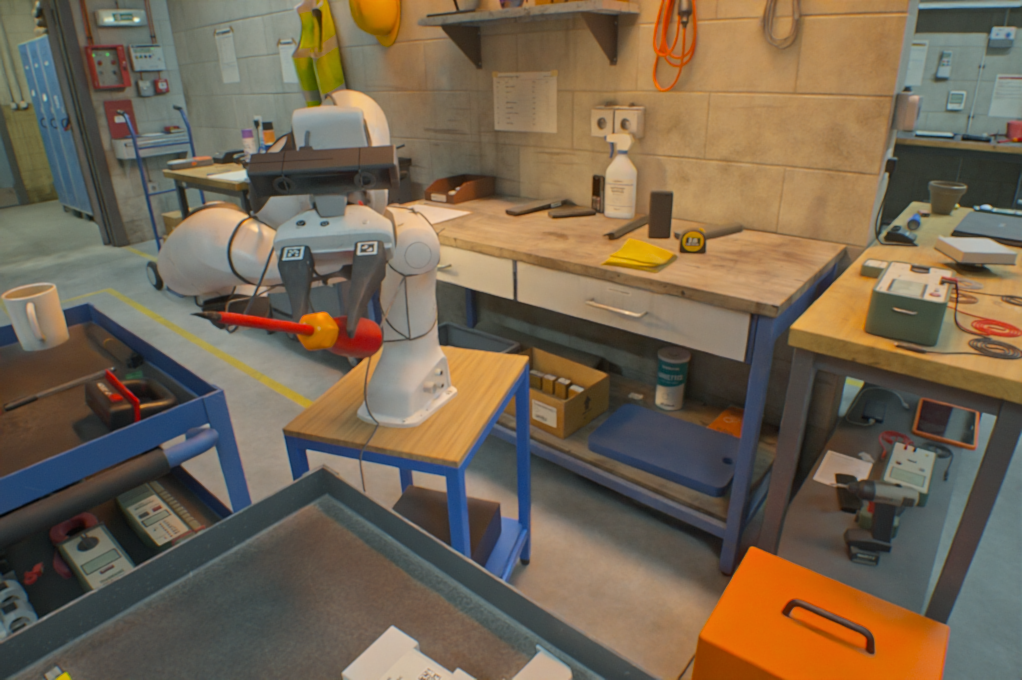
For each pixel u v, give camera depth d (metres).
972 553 1.104
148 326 3.413
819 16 1.551
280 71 3.205
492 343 2.445
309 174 0.505
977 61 3.546
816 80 1.607
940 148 3.414
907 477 1.630
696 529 1.801
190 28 3.695
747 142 1.781
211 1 3.439
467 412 1.229
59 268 4.584
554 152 2.241
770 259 1.581
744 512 1.547
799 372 1.223
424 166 2.715
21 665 0.448
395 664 0.417
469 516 1.516
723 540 1.754
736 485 1.514
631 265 1.533
